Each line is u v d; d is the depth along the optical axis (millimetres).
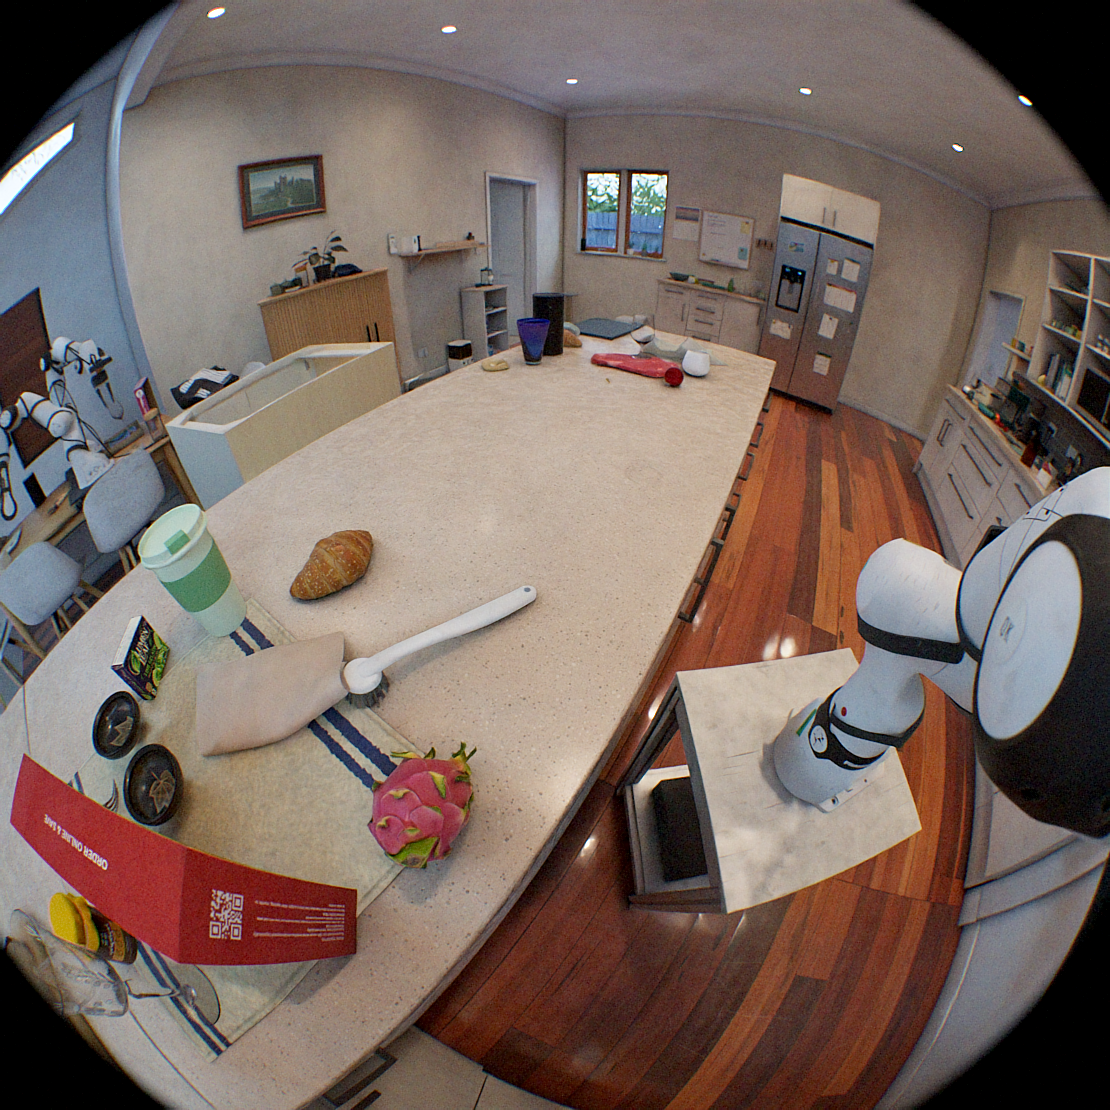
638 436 809
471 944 231
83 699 323
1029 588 65
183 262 1345
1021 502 1047
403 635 454
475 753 356
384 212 2324
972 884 536
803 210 2337
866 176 1948
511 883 269
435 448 771
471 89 2050
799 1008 498
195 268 1437
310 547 564
